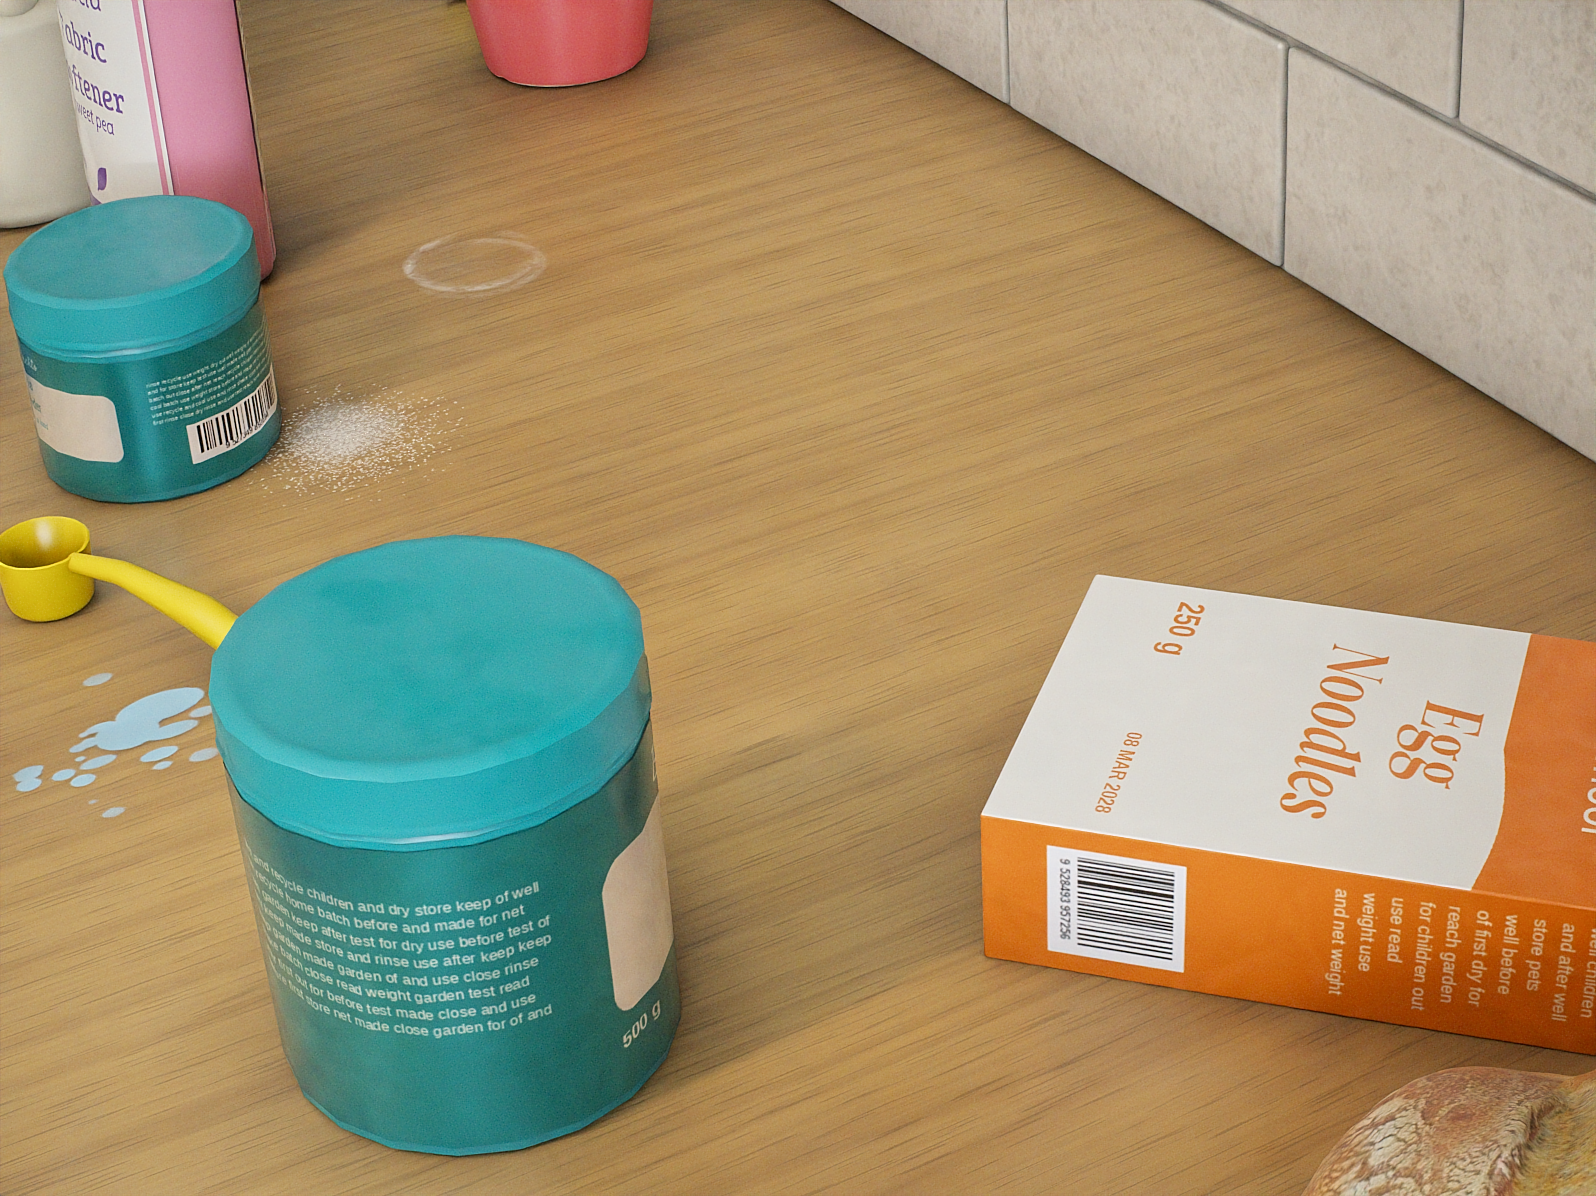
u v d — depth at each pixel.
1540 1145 0.615
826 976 0.814
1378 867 0.759
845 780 0.891
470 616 0.749
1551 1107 0.633
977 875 0.848
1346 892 0.762
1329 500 1.011
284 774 0.702
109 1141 0.771
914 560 0.994
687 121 1.318
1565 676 0.826
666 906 0.774
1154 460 1.041
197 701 0.947
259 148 1.185
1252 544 0.990
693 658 0.951
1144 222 1.204
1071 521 1.009
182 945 0.840
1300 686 0.830
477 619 0.747
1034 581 0.978
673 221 1.230
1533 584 0.959
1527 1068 0.763
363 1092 0.754
